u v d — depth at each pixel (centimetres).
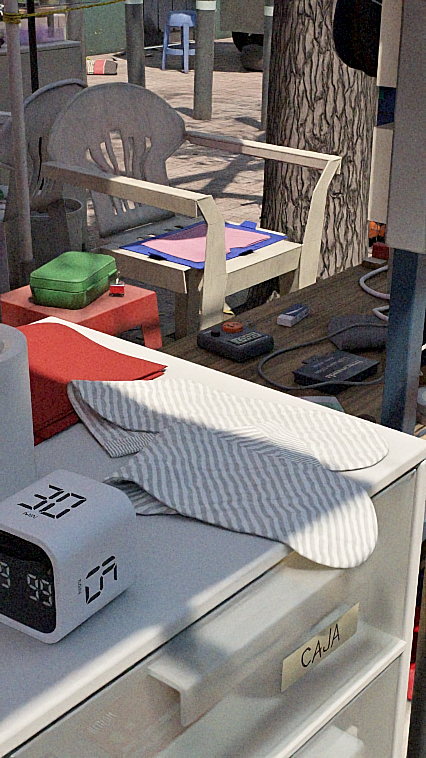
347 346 150.1
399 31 77.3
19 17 269.6
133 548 56.7
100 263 254.9
